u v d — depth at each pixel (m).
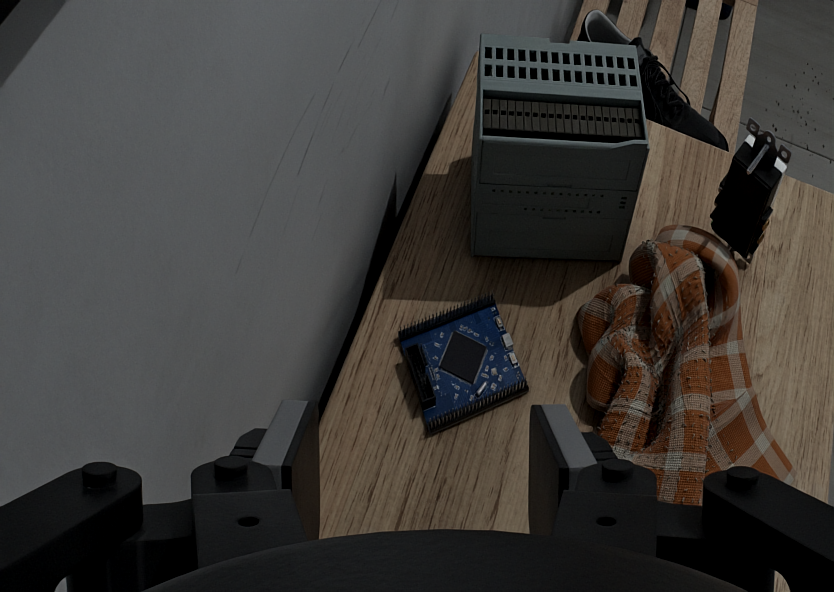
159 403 0.323
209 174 0.331
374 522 0.476
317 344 0.518
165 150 0.293
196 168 0.319
